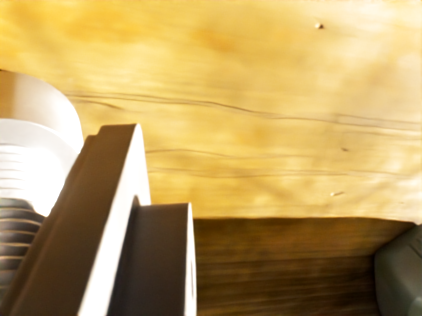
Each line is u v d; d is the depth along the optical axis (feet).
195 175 0.419
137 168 0.205
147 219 0.187
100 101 0.346
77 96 0.338
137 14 0.318
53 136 0.277
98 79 0.336
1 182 0.242
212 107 0.382
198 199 0.437
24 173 0.254
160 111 0.368
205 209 0.448
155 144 0.385
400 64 0.422
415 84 0.442
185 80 0.359
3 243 0.206
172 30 0.333
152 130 0.376
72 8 0.303
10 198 0.232
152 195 0.415
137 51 0.333
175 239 0.175
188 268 0.168
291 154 0.443
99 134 0.201
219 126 0.396
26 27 0.300
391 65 0.419
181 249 0.169
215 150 0.410
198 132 0.392
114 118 0.358
